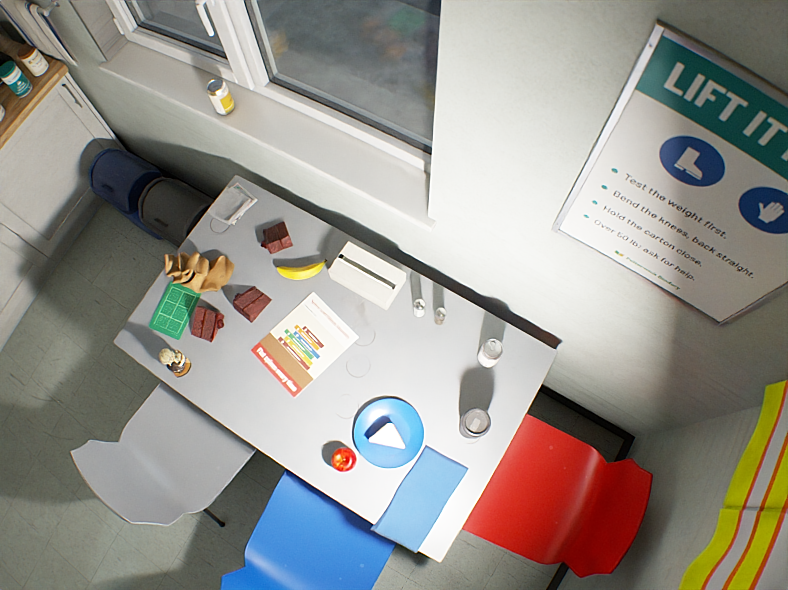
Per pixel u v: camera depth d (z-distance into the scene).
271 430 1.598
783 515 0.769
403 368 1.652
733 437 1.360
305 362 1.660
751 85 0.578
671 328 1.256
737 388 1.301
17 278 2.306
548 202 1.112
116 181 2.199
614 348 1.551
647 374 1.572
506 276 1.549
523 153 1.015
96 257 2.610
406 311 1.709
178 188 2.208
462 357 1.660
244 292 1.713
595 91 0.772
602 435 2.291
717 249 0.898
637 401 1.815
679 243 0.954
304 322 1.700
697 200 0.828
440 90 0.983
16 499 2.212
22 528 2.167
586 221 1.077
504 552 2.146
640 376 1.615
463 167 1.178
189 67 1.698
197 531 2.186
